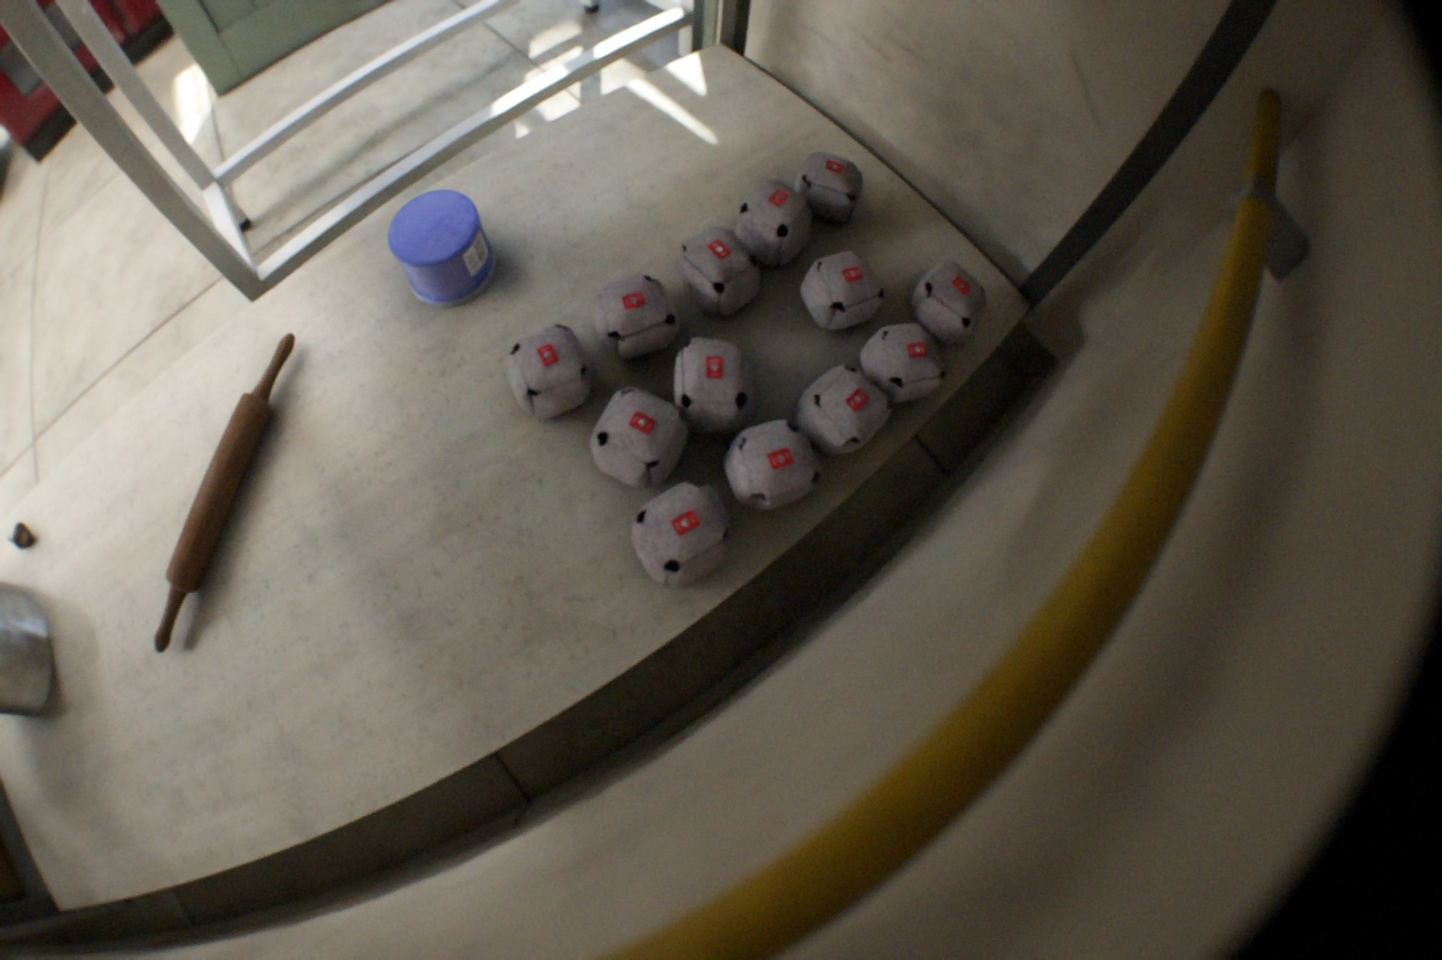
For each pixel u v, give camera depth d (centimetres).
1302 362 11.2
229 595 45.8
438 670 42.7
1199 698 7.3
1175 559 13.0
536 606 44.9
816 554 63.3
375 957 21.7
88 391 80.9
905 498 65.0
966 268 56.1
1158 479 11.5
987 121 54.1
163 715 39.8
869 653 33.7
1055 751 11.0
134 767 36.6
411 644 43.8
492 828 47.5
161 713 39.9
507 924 21.9
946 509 53.6
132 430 54.5
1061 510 27.0
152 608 45.0
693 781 32.5
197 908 41.3
